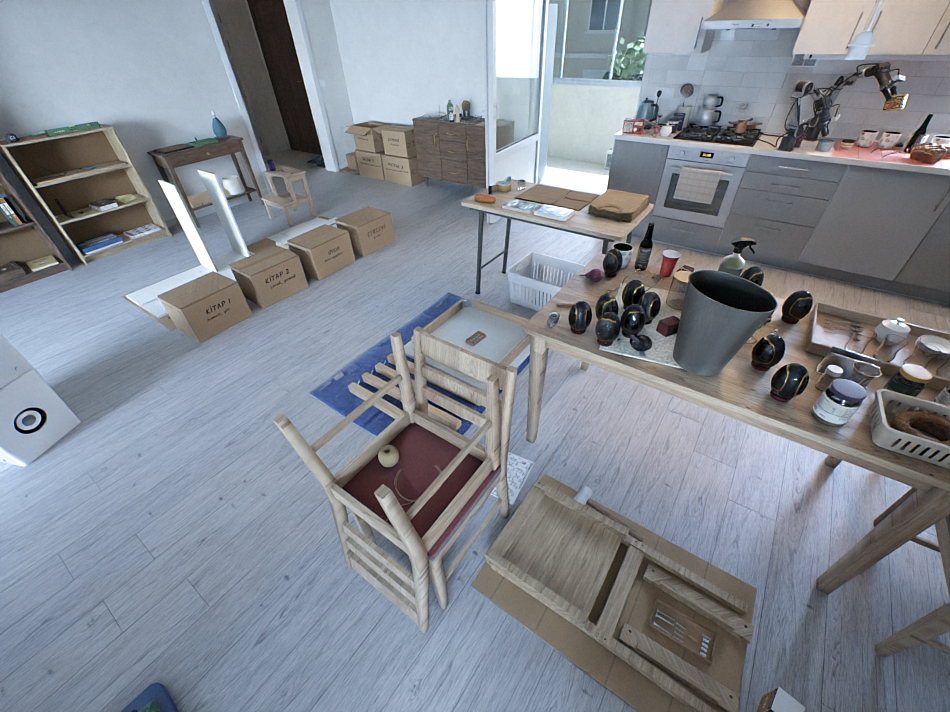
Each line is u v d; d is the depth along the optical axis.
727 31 3.234
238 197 5.117
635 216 2.442
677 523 1.783
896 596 1.538
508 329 2.876
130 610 1.590
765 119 3.386
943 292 2.939
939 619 1.198
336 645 1.478
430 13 4.530
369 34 5.115
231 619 1.554
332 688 1.383
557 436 2.170
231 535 1.810
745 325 1.224
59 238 3.940
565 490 1.919
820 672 1.372
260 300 3.189
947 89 2.768
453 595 1.592
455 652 1.449
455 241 4.087
